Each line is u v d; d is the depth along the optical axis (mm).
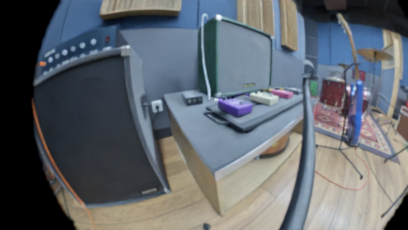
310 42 2288
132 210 237
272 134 296
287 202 358
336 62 1991
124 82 231
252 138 282
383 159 270
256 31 662
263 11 1087
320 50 2266
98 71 167
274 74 1647
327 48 2087
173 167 574
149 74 678
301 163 68
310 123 102
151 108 744
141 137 285
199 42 653
